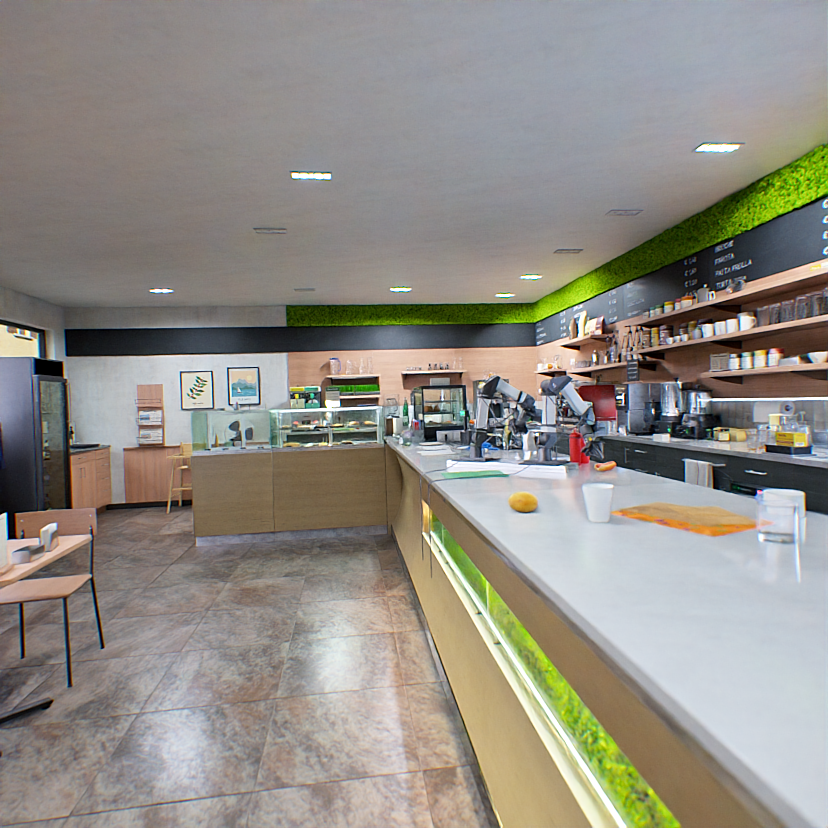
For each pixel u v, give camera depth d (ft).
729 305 13.013
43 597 8.833
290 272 19.185
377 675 8.835
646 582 3.357
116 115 8.728
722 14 6.894
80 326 24.414
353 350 25.856
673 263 15.580
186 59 7.388
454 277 20.793
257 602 12.304
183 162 10.422
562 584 3.364
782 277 11.806
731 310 13.020
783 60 7.905
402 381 26.182
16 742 7.455
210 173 10.936
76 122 8.913
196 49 7.191
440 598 9.996
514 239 16.105
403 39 7.108
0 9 6.438
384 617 11.189
